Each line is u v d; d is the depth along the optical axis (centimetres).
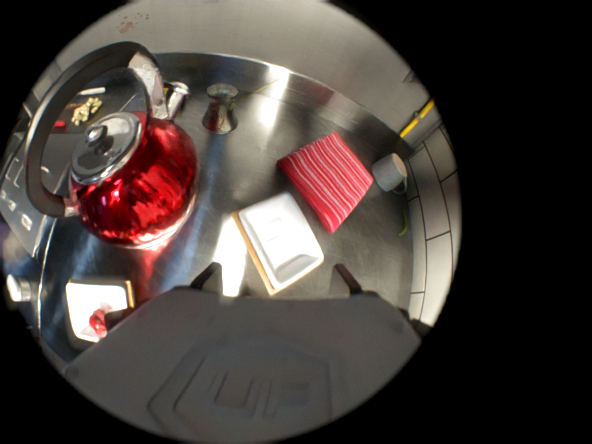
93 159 14.0
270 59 29.5
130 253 23.4
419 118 19.7
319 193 28.7
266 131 34.2
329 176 30.7
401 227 30.7
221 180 29.0
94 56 6.5
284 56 27.5
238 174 29.7
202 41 27.3
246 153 31.4
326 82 30.1
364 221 29.6
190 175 20.8
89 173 13.5
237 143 32.1
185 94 18.4
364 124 34.6
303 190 27.7
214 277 11.3
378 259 27.0
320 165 31.4
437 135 18.5
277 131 34.6
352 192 30.2
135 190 15.9
